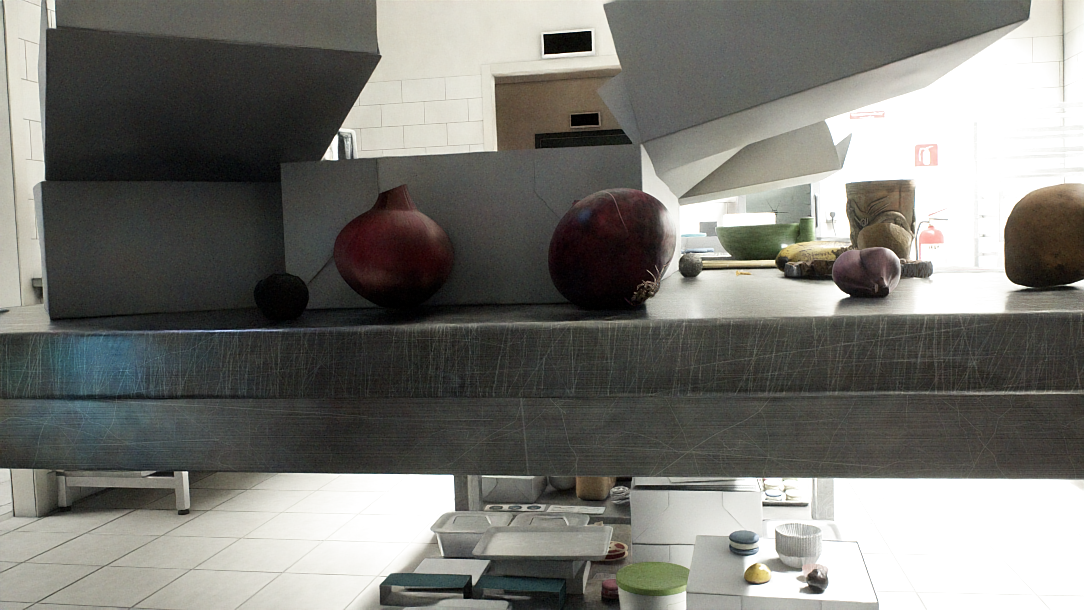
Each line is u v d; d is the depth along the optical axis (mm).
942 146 5365
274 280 538
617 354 454
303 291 543
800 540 1300
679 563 1763
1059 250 578
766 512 2312
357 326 479
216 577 2650
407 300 558
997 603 2260
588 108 10006
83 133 564
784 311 472
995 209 5334
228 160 640
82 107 536
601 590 1823
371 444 517
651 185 715
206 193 668
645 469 490
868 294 573
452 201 613
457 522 2113
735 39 581
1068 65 5147
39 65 613
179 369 497
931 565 2544
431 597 1814
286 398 489
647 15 588
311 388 484
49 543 3023
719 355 445
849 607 1186
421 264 544
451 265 570
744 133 696
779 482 2488
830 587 1238
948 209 5381
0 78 3256
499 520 2118
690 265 1020
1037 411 453
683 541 1761
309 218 630
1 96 3260
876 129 5422
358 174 621
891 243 880
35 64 3393
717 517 1748
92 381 507
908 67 604
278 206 697
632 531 1773
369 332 476
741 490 1743
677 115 589
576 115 9979
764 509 2339
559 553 1838
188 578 2648
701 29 584
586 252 513
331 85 573
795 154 1340
